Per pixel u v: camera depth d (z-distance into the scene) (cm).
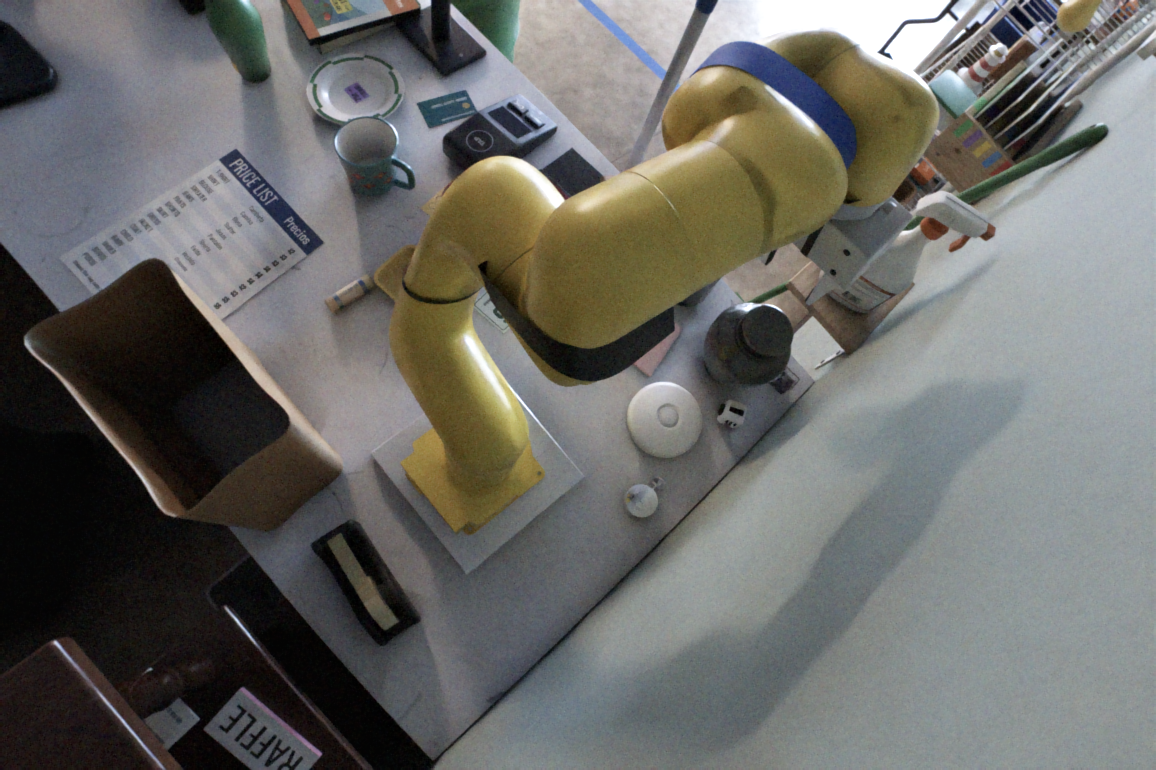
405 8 93.8
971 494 32.7
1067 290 45.4
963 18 137.5
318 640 86.0
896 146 36.8
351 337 81.6
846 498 47.0
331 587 72.8
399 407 80.8
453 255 42.7
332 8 90.4
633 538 84.2
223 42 78.7
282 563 72.0
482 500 71.5
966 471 35.3
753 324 80.4
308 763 57.8
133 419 57.1
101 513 142.7
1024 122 119.4
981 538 28.5
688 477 88.5
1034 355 40.8
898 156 37.5
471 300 53.3
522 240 38.1
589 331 32.4
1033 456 30.7
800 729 26.7
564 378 39.5
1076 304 41.9
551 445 82.9
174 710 56.6
